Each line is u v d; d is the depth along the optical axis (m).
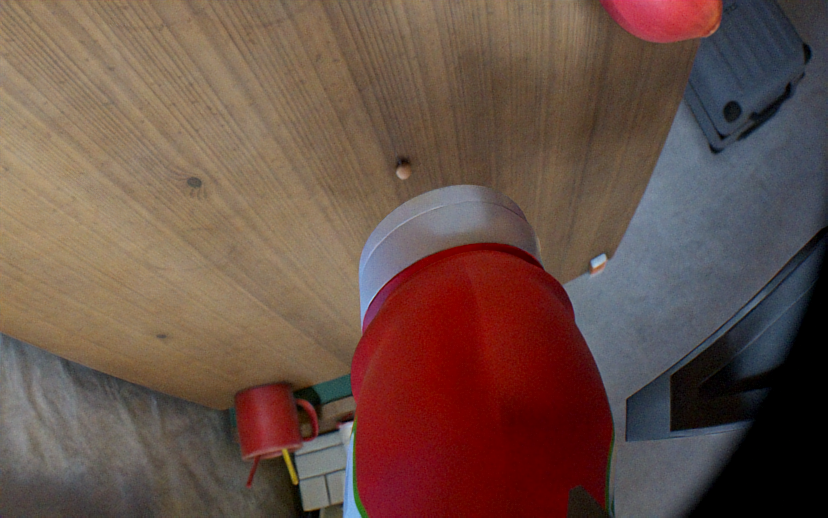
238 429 0.738
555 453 0.058
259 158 0.349
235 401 0.765
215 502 0.734
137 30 0.269
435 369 0.078
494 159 0.391
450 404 0.070
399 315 0.100
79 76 0.286
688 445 0.788
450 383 0.073
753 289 0.878
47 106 0.299
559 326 0.076
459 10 0.280
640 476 0.825
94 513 0.514
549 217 0.493
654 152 0.445
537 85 0.334
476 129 0.358
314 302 0.535
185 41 0.277
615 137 0.404
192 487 0.702
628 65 0.334
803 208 0.863
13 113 0.300
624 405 0.959
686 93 1.186
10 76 0.282
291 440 0.697
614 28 0.304
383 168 0.375
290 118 0.325
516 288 0.085
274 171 0.361
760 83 0.930
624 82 0.348
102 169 0.341
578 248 0.590
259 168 0.356
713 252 1.005
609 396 0.995
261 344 0.611
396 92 0.320
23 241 0.393
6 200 0.355
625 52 0.323
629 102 0.369
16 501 0.438
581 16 0.293
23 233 0.385
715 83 1.026
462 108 0.339
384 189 0.395
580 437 0.059
